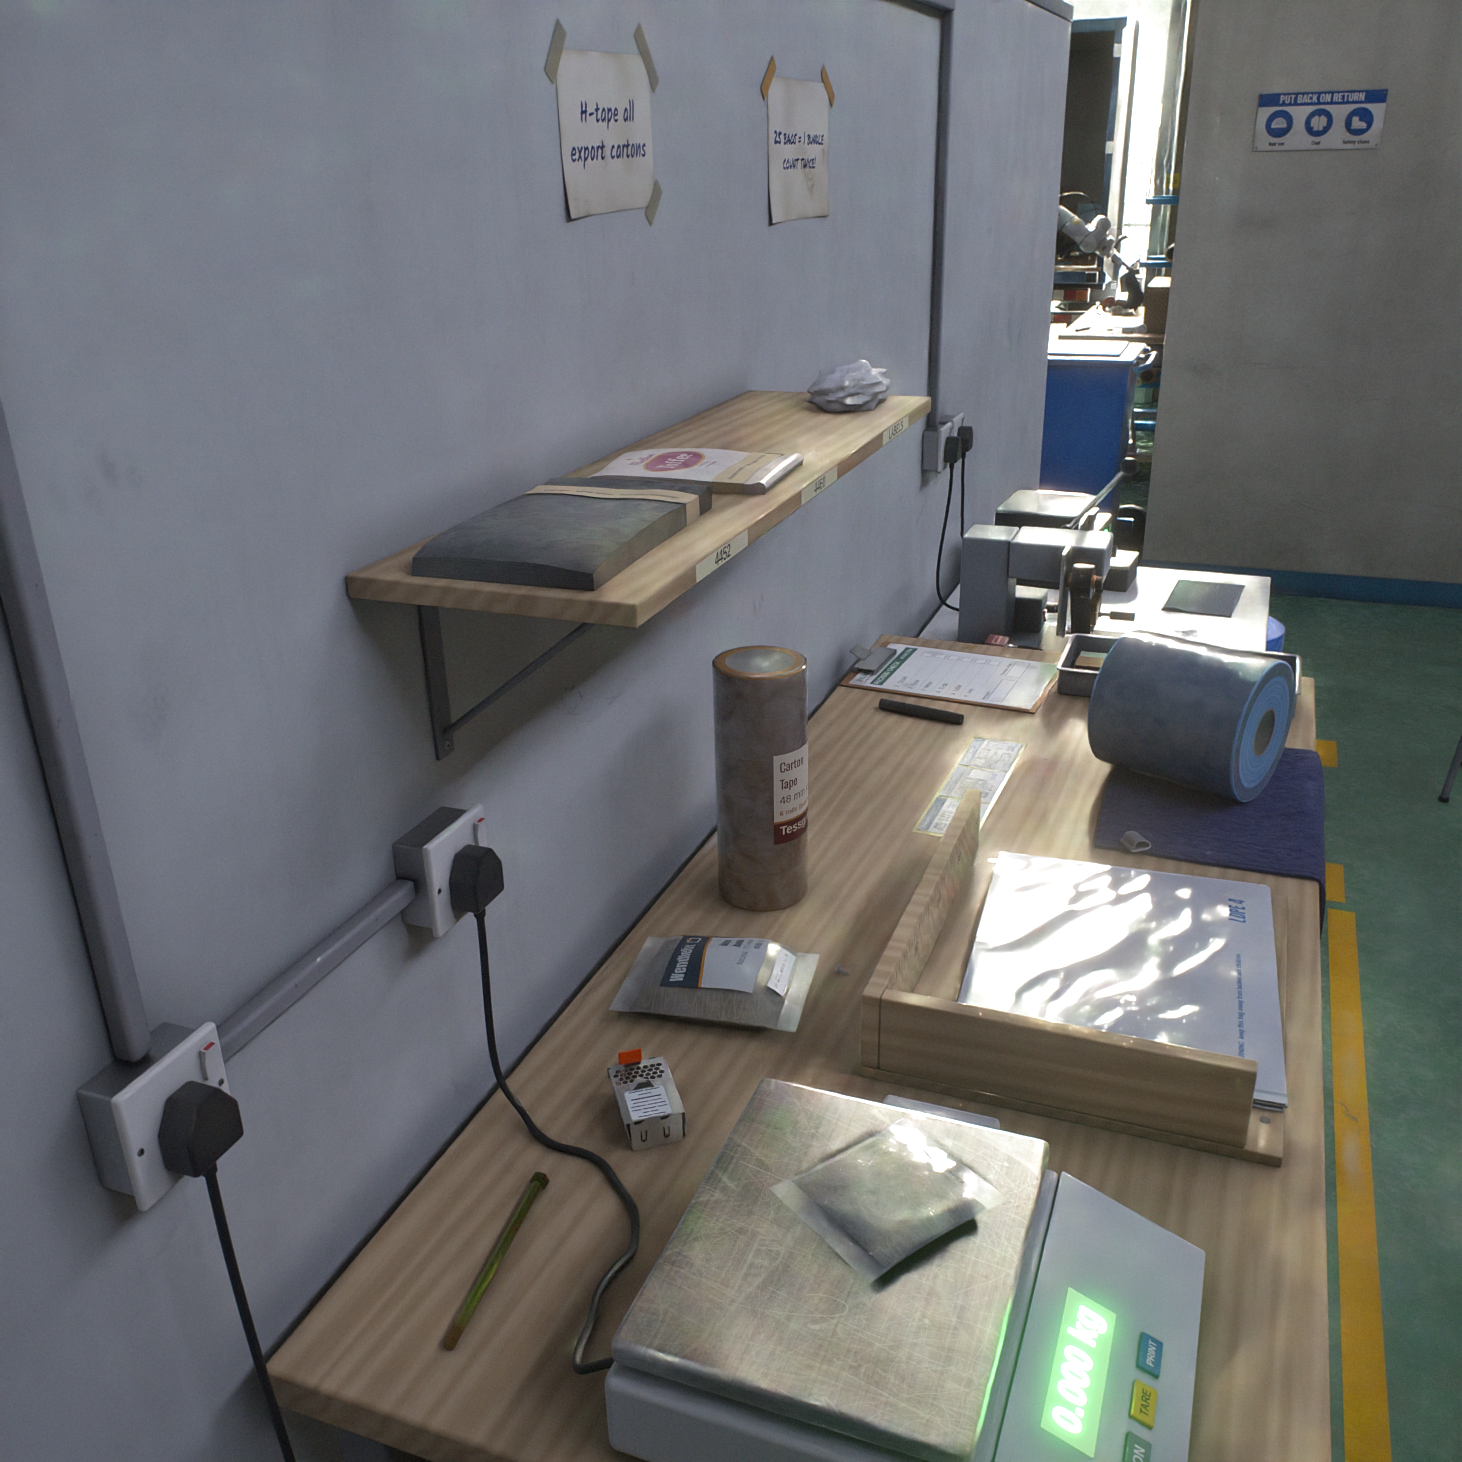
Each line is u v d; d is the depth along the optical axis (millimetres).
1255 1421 916
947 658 2283
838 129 1937
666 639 1585
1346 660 4754
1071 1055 1173
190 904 893
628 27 1308
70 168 734
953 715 2027
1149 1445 853
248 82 849
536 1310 1020
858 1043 1314
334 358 960
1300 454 5236
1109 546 2435
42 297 728
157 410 813
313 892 1015
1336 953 3052
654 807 1615
